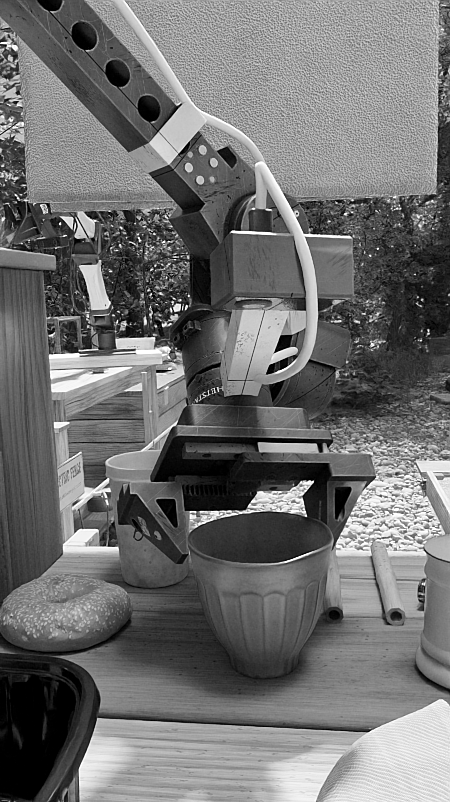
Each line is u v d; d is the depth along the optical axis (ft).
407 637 1.493
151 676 1.377
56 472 2.022
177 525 1.359
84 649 1.494
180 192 1.553
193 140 1.500
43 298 1.951
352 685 1.318
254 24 2.335
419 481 12.036
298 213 1.593
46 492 1.949
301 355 1.243
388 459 13.648
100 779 1.085
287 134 2.362
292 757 1.119
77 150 2.471
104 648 1.495
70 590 1.652
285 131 2.362
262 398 1.517
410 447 14.797
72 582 1.669
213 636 1.530
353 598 1.694
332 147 2.362
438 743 0.876
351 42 2.315
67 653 1.480
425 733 0.893
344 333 1.724
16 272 1.786
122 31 2.400
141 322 43.305
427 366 26.898
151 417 9.493
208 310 1.606
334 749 1.135
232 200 1.564
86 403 6.930
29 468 1.843
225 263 1.170
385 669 1.370
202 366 1.552
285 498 11.376
